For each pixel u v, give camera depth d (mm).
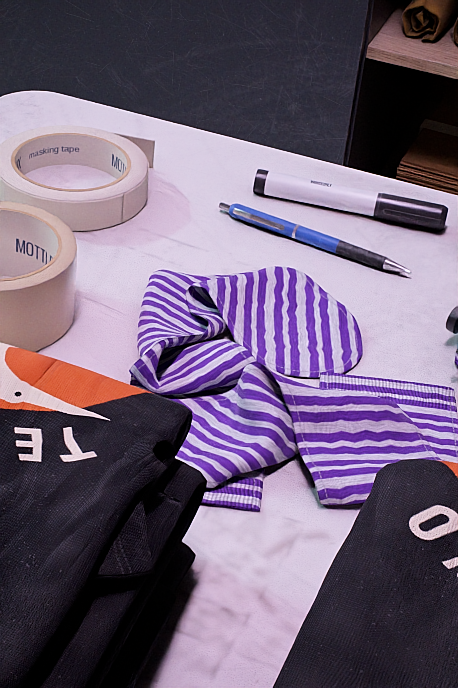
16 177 925
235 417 765
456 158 2115
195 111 2052
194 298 857
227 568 685
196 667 633
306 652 490
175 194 973
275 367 818
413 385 816
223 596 670
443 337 863
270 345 835
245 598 670
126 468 599
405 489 569
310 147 2018
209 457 734
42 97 1074
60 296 806
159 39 2009
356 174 1021
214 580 678
